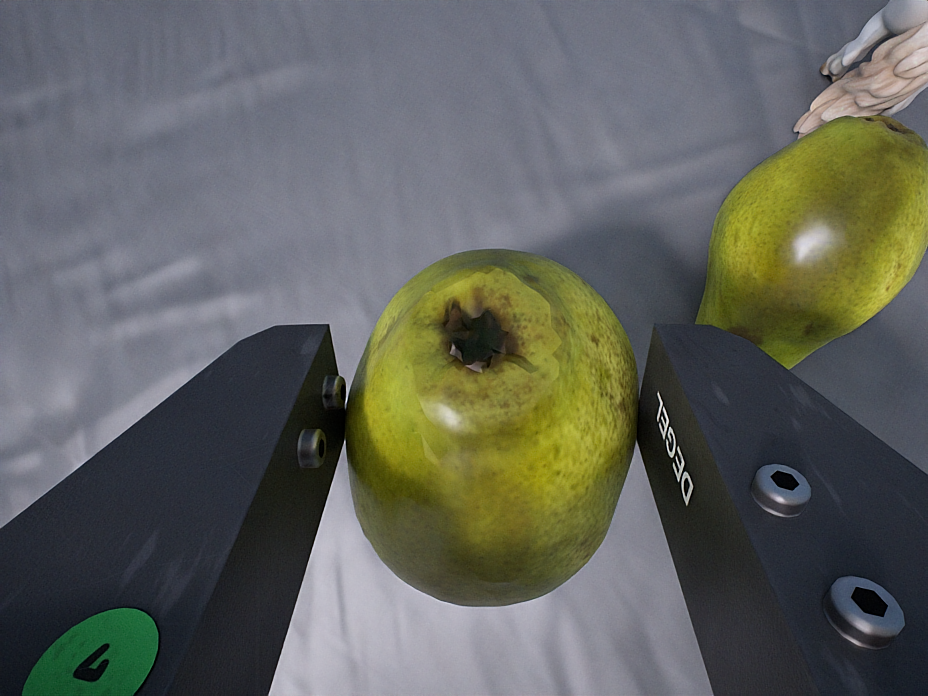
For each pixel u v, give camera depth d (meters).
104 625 0.056
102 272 0.265
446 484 0.082
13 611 0.058
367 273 0.244
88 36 0.284
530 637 0.214
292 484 0.083
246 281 0.253
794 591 0.057
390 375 0.086
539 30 0.247
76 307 0.264
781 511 0.064
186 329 0.254
